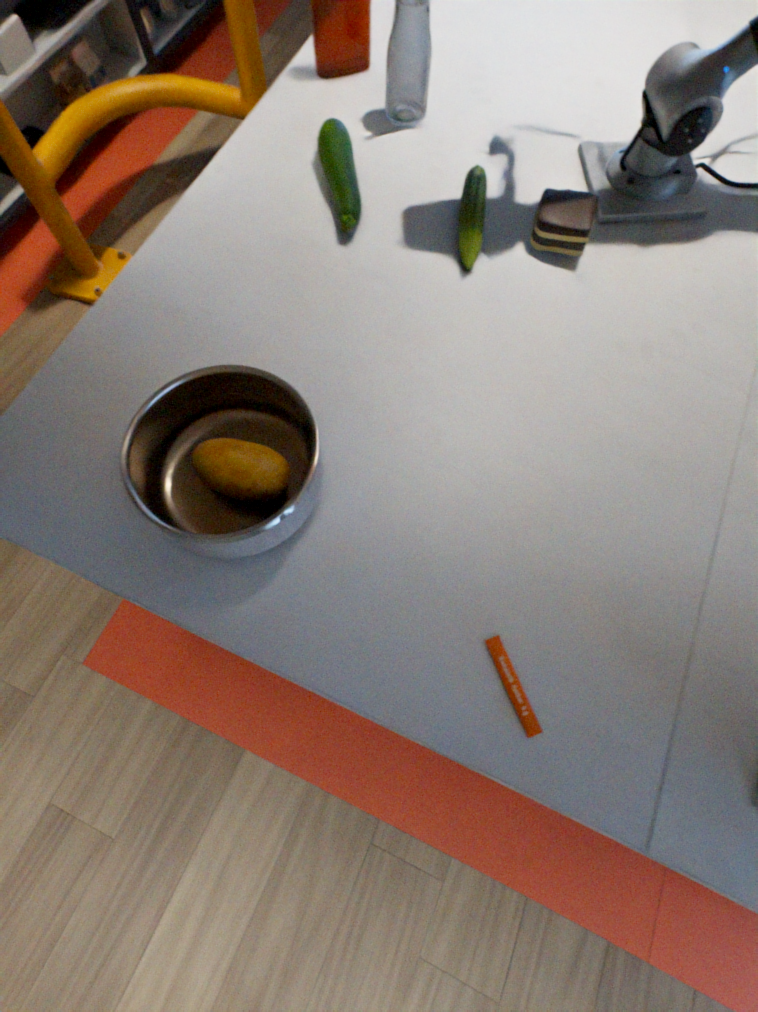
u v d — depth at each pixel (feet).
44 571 4.957
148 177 6.870
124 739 4.433
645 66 2.991
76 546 1.962
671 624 1.862
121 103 5.523
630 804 1.659
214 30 7.996
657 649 1.831
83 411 2.173
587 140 2.776
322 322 2.340
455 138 2.782
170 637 4.739
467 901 4.030
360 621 1.864
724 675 1.801
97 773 4.341
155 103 5.630
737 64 2.144
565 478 2.067
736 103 2.873
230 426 2.124
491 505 2.025
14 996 3.837
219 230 2.541
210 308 2.368
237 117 5.614
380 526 1.993
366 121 2.830
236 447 1.894
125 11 6.726
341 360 2.266
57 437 2.129
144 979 3.864
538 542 1.971
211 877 4.082
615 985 3.859
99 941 3.943
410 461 2.092
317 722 4.485
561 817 4.233
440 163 2.713
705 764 1.702
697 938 3.961
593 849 4.155
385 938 3.947
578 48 3.052
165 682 4.599
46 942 3.944
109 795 4.283
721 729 1.739
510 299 2.390
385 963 3.895
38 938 3.952
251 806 4.256
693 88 2.172
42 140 5.173
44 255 6.379
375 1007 3.807
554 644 1.837
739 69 2.156
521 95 2.907
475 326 2.334
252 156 2.729
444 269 2.454
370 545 1.966
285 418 2.093
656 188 2.523
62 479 2.061
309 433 1.972
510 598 1.895
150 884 4.066
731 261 2.474
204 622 1.862
